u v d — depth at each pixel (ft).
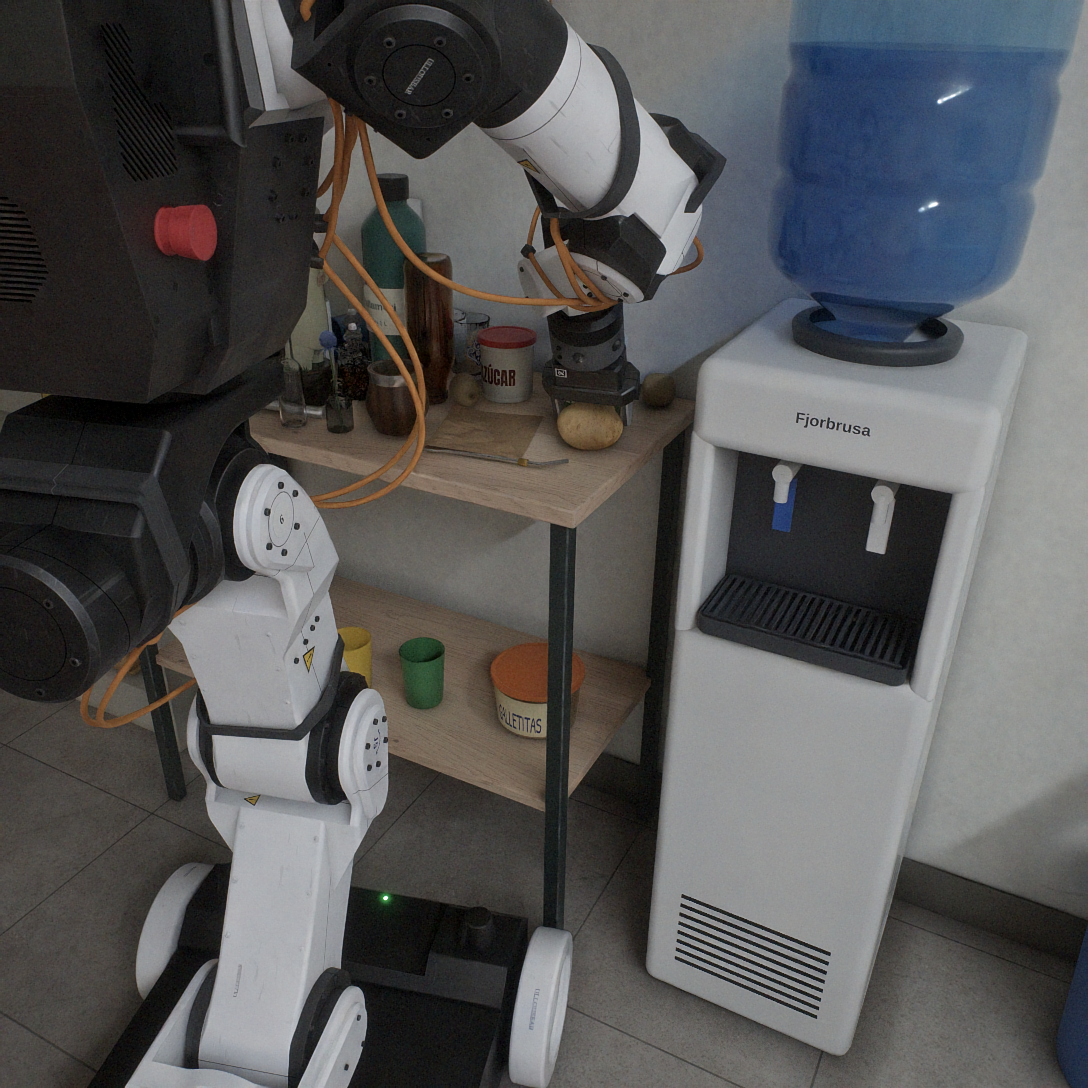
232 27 1.875
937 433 3.233
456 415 4.618
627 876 5.641
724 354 3.571
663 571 5.208
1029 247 3.942
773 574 4.128
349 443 4.320
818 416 3.393
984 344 3.731
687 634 4.025
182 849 5.765
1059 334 4.020
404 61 1.891
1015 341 3.793
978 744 4.934
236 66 1.904
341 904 3.842
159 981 4.343
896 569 3.870
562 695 4.260
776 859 4.286
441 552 6.066
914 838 5.336
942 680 4.029
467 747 4.995
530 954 4.379
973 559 3.971
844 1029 4.524
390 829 5.931
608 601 5.630
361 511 6.236
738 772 4.187
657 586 5.265
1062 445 4.187
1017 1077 4.614
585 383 4.023
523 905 5.447
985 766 4.966
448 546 6.019
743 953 4.611
